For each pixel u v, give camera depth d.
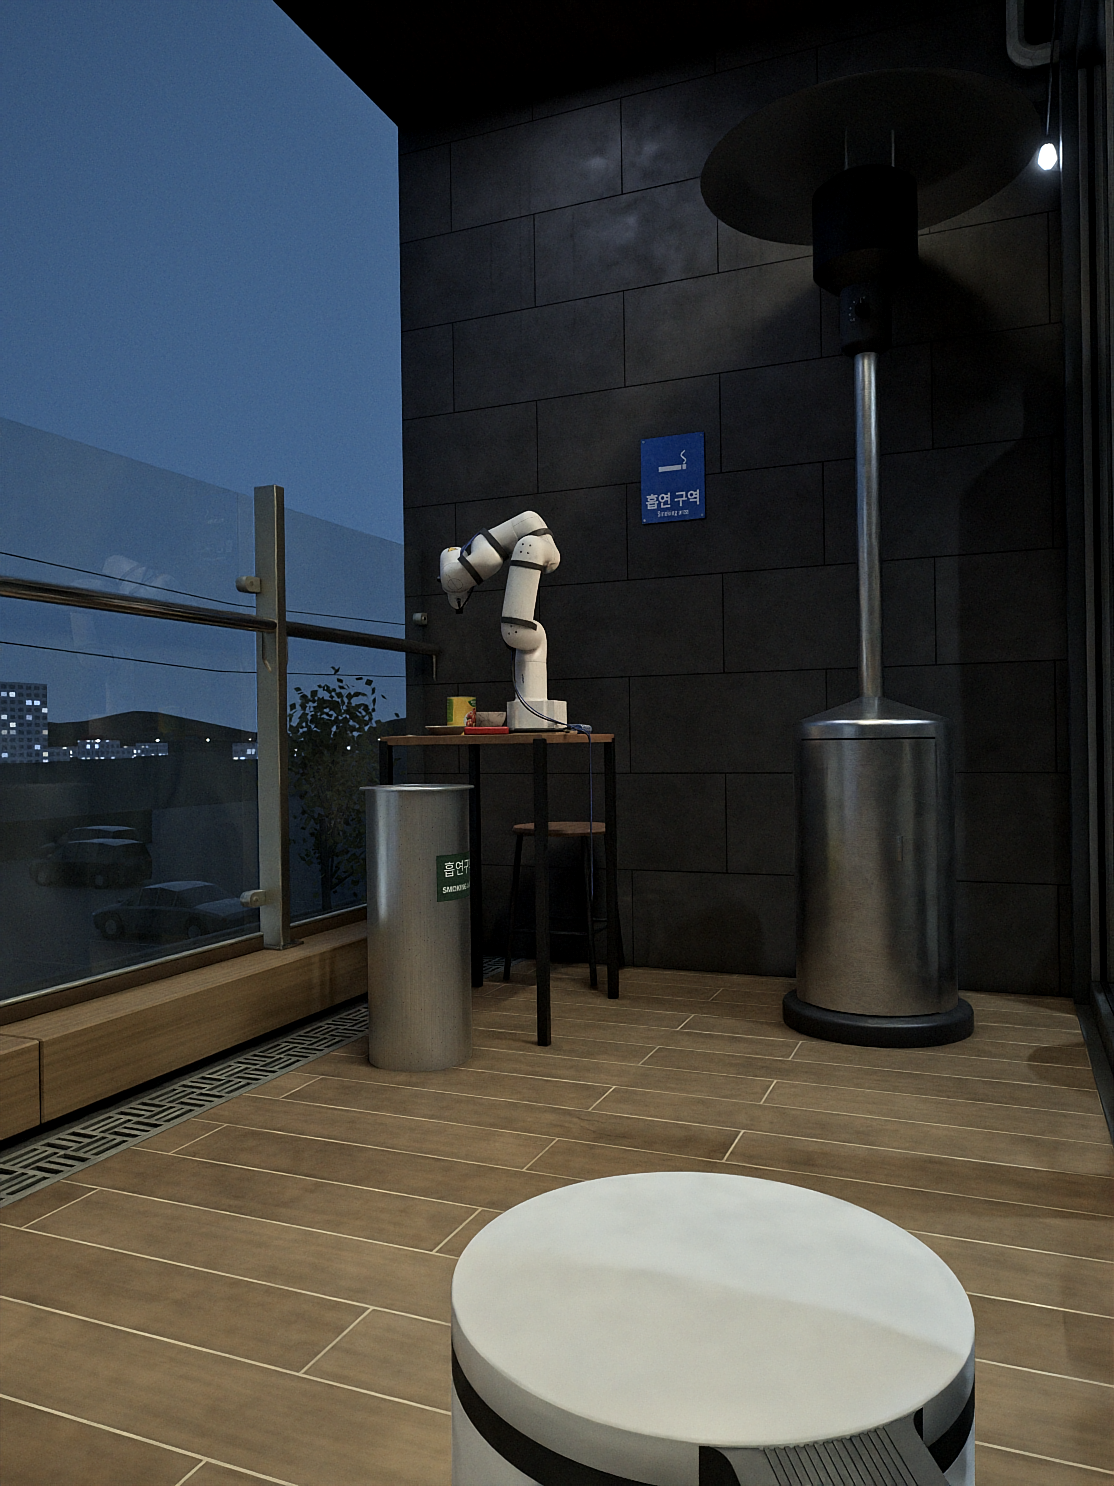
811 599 3.081
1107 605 2.688
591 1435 0.430
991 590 2.895
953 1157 1.766
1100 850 2.691
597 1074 2.232
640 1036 2.514
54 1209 1.616
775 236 2.971
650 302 3.264
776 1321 0.485
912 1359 0.462
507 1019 2.686
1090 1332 1.244
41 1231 1.543
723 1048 2.407
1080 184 2.708
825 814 2.494
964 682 2.922
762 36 3.128
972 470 2.912
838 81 2.352
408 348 3.593
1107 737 2.689
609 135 3.313
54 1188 1.694
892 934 2.424
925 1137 1.856
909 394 2.974
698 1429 0.421
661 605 3.255
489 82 3.370
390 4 3.008
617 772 3.312
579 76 3.346
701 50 3.199
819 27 3.065
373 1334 1.262
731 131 2.452
